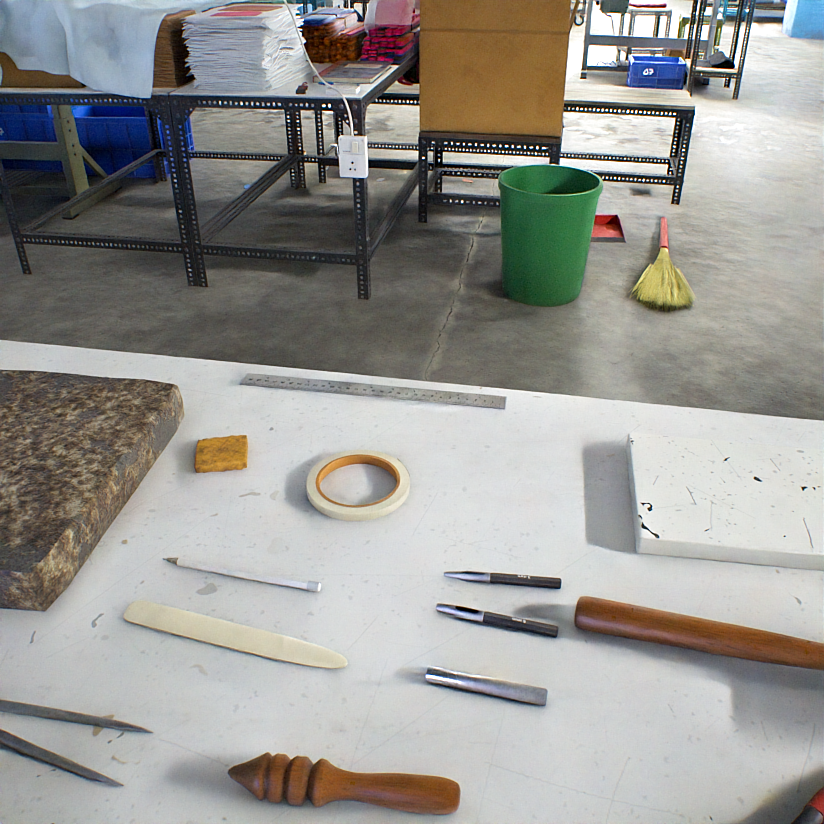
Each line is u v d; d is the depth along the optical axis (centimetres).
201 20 250.8
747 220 355.9
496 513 73.4
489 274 305.3
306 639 61.1
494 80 317.5
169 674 58.3
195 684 57.6
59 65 263.3
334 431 84.8
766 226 349.5
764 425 85.1
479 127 328.9
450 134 330.2
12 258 325.1
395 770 51.7
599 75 648.2
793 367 244.7
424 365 247.1
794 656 55.7
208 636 60.7
